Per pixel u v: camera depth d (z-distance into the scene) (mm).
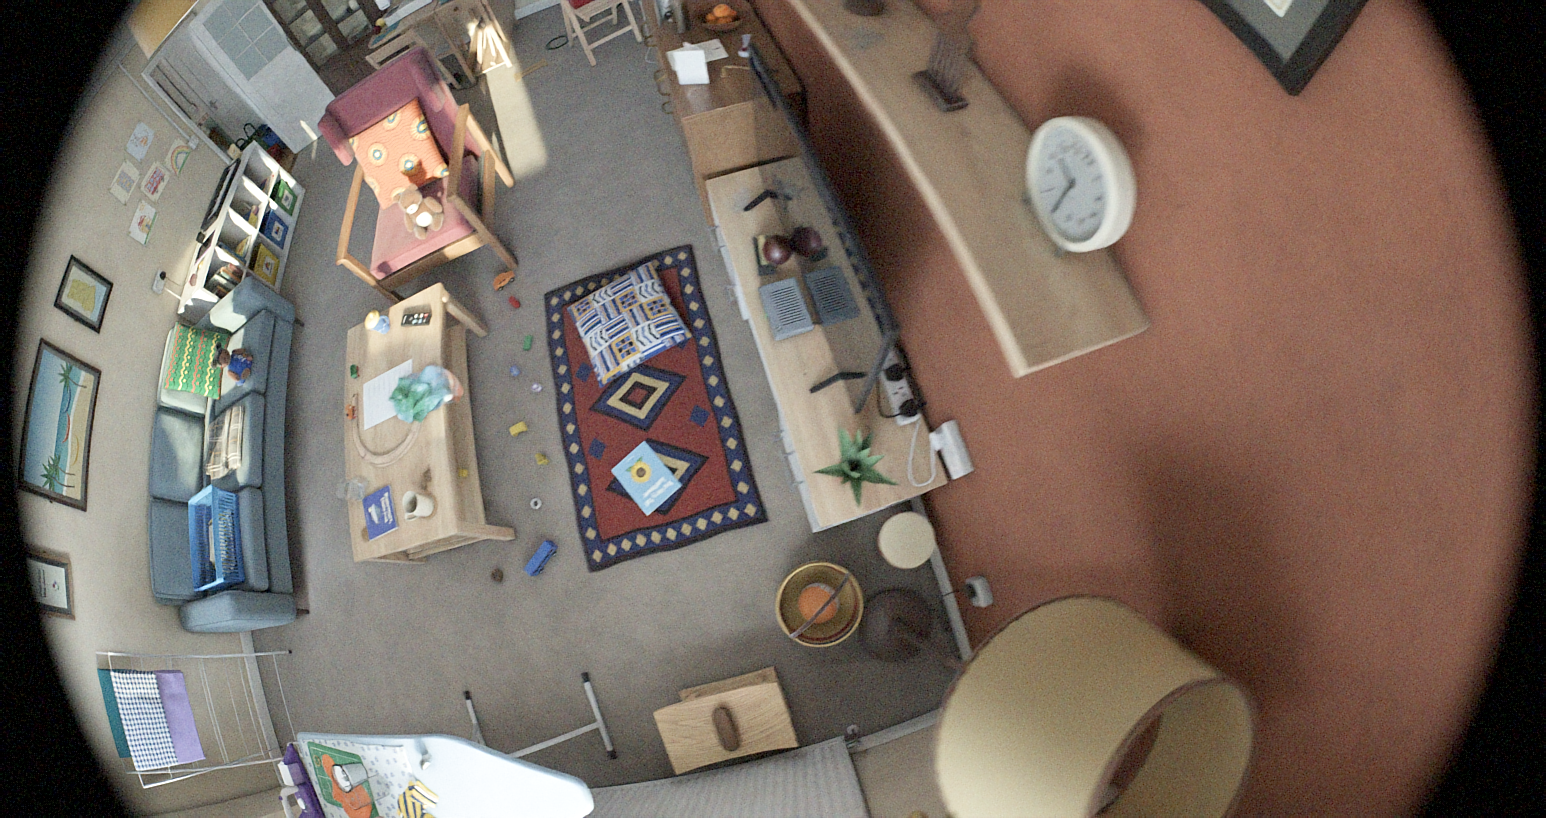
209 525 1393
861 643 1759
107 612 635
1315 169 221
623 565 1865
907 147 602
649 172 2407
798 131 1049
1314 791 227
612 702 1707
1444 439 136
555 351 2120
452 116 1835
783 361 1547
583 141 2510
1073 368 724
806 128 1705
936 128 613
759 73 1156
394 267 1876
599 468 1970
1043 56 511
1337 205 211
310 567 1847
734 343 2112
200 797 708
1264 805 310
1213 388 440
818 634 1745
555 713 1689
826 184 1000
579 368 2096
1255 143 277
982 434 1147
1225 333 402
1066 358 523
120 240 950
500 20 2485
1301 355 302
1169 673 358
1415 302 153
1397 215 149
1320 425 290
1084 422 732
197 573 1243
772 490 1935
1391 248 166
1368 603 220
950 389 1263
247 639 1659
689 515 1909
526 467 1984
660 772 1621
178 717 757
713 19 1598
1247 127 277
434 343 1682
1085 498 776
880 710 1679
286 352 2043
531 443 2014
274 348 1937
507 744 1639
